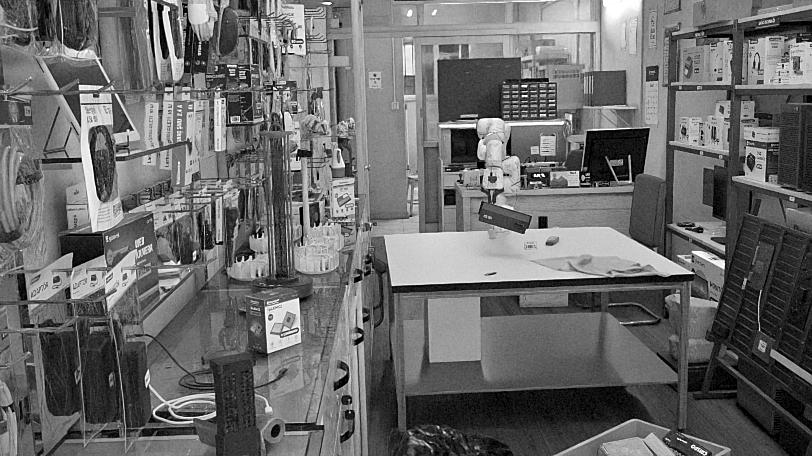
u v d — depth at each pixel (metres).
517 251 4.134
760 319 3.599
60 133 1.445
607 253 4.022
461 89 8.478
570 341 4.276
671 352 4.247
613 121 8.144
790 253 3.470
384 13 9.602
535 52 10.349
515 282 3.515
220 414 0.907
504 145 4.555
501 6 13.635
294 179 4.205
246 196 2.884
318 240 2.806
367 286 4.134
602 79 7.652
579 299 6.015
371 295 5.122
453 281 3.533
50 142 1.401
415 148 13.989
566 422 3.833
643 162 6.634
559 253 4.055
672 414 3.890
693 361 4.181
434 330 3.984
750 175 4.200
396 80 9.731
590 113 9.047
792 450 3.409
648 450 2.938
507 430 3.763
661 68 6.676
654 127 6.899
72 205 1.408
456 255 4.079
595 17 8.505
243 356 0.911
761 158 4.068
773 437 3.609
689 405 3.992
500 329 4.522
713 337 4.006
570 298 6.050
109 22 1.721
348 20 9.606
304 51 3.690
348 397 1.854
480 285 3.509
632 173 6.619
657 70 6.767
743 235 3.925
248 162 2.833
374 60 9.688
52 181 1.404
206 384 1.529
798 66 3.673
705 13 4.483
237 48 2.861
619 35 7.841
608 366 3.882
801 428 3.183
